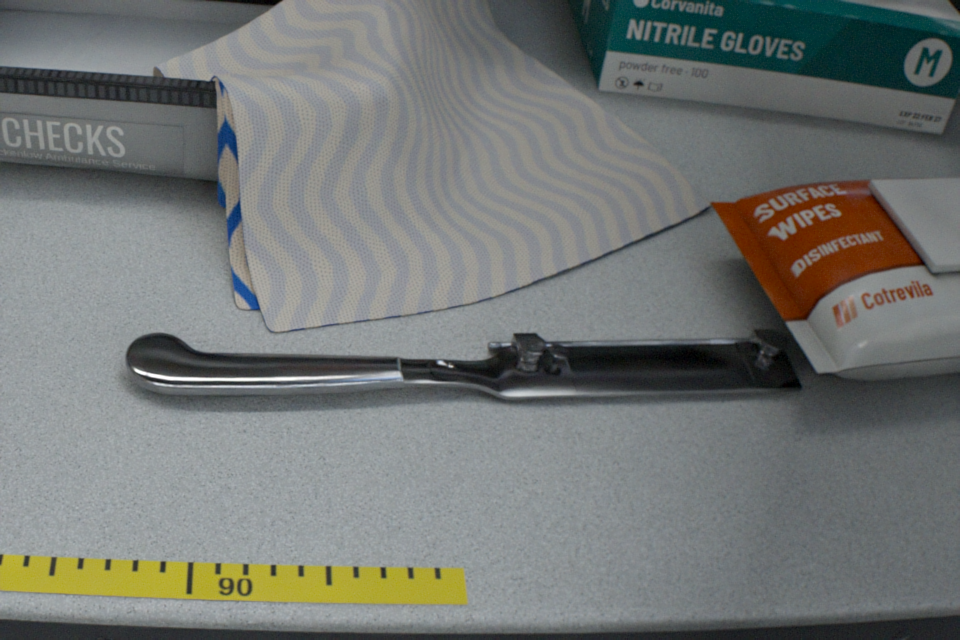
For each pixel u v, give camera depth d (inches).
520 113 23.61
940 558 14.98
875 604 14.59
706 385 17.72
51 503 17.15
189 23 26.19
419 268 20.08
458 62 24.41
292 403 18.31
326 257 20.17
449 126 22.28
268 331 19.51
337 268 20.11
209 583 15.95
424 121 21.02
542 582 15.55
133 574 16.14
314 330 19.47
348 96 19.88
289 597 15.70
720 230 20.83
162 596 15.85
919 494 15.90
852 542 15.43
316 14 22.74
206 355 18.49
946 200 17.49
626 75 24.05
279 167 19.97
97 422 18.26
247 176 19.96
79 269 20.94
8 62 25.35
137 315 19.98
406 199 20.31
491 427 17.67
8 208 22.38
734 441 17.07
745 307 19.26
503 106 23.79
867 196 18.04
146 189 22.56
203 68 22.87
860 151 22.64
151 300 20.24
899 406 17.27
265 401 18.37
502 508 16.54
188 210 22.01
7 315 20.17
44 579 16.16
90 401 18.60
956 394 17.33
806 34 22.24
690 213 21.08
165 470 17.48
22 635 16.27
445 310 19.64
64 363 19.25
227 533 16.57
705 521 16.02
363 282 19.97
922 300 16.27
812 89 23.15
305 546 16.32
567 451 17.21
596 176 21.87
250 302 19.96
